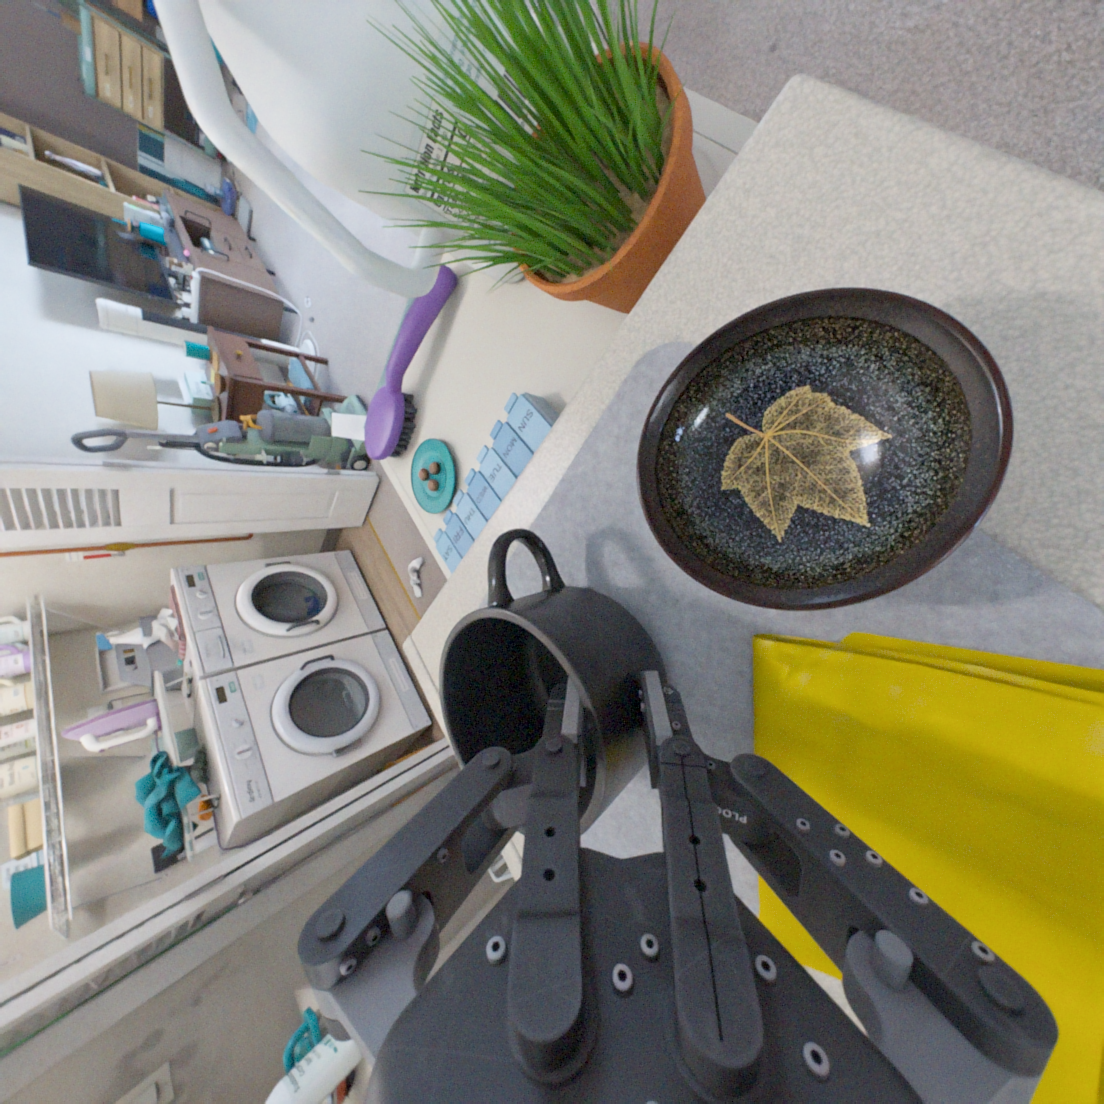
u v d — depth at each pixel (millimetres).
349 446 2196
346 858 1298
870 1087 56
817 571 128
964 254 118
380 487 2219
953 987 64
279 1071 983
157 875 1721
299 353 2359
